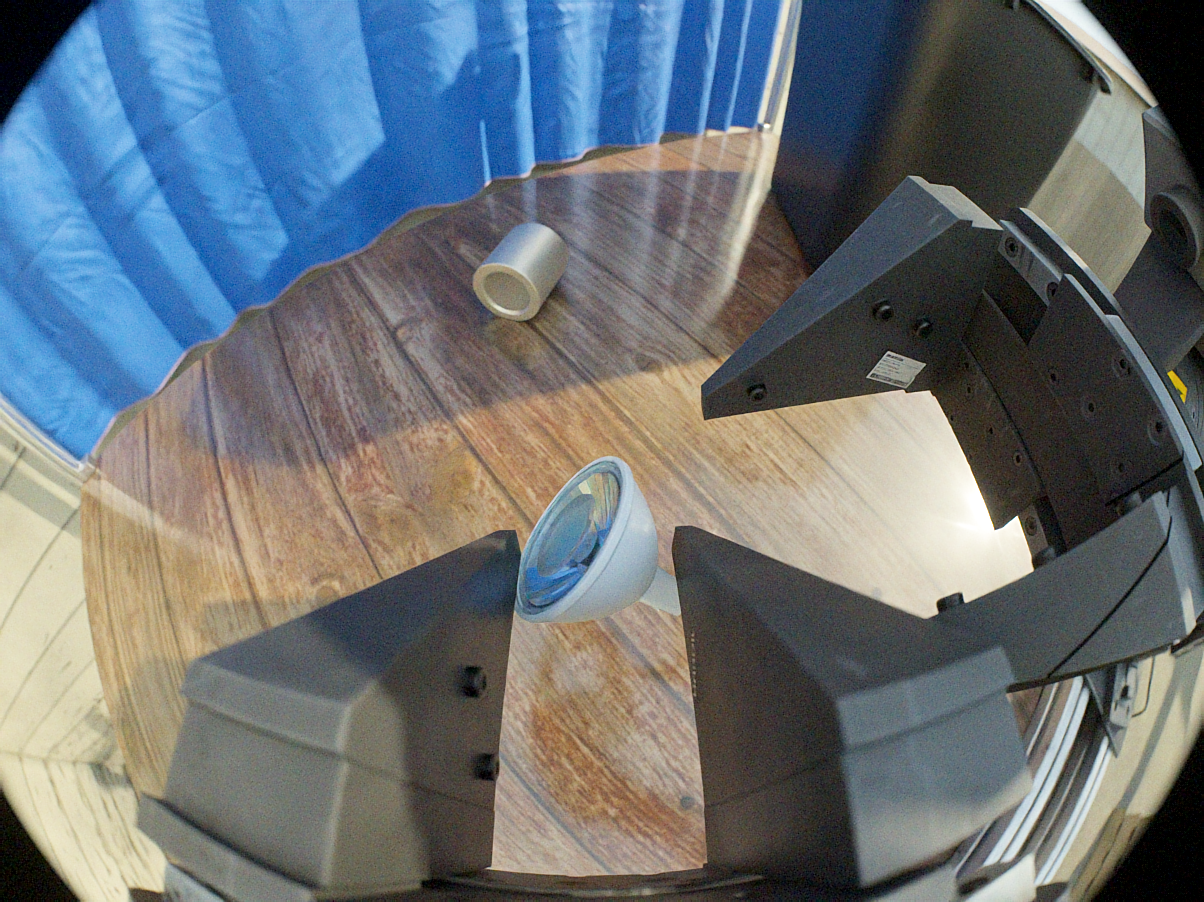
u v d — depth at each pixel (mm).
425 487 280
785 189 439
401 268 391
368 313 360
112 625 203
